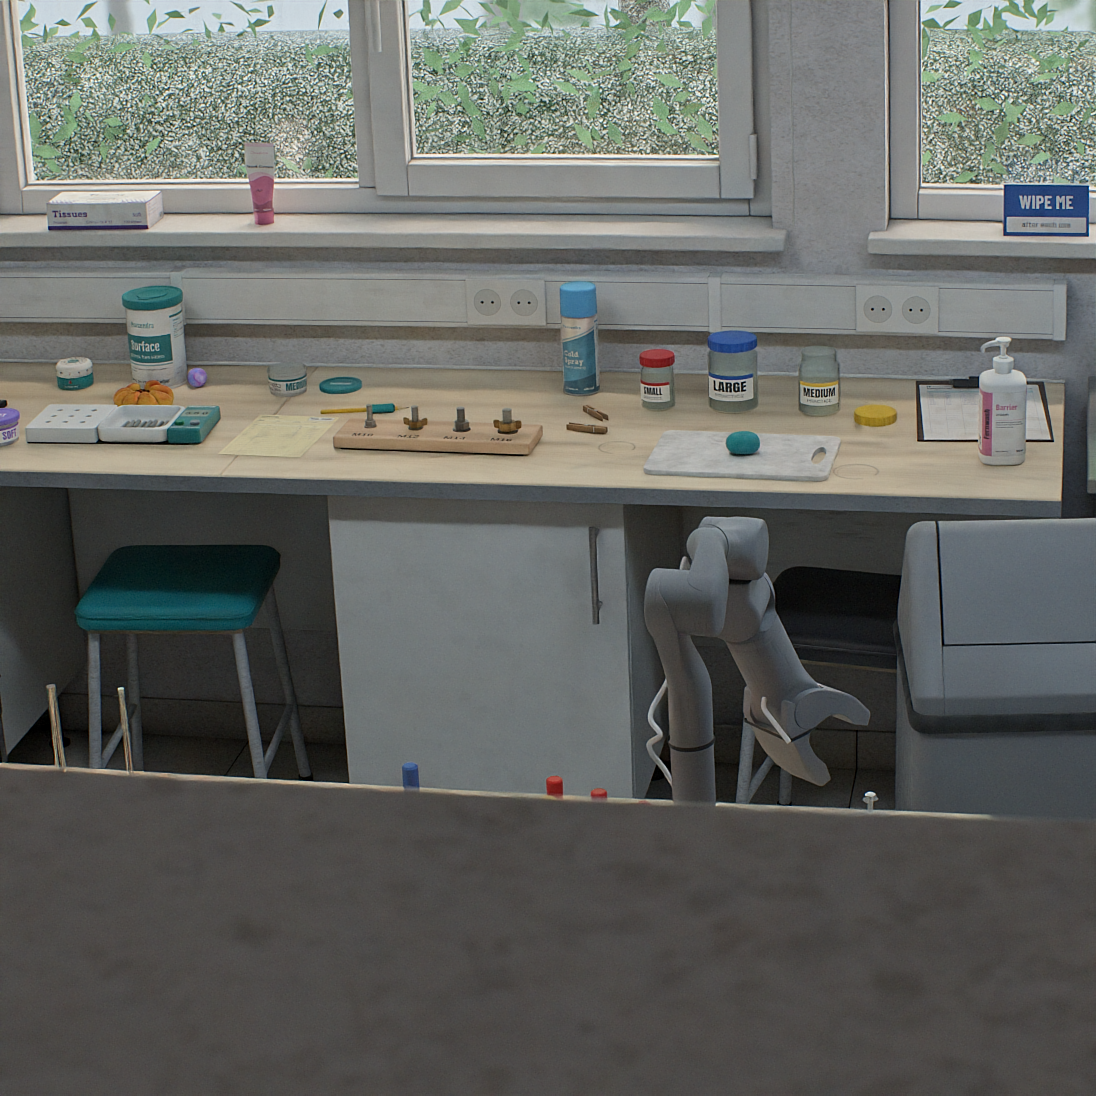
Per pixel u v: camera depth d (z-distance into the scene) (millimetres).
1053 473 4140
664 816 236
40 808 241
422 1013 205
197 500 4954
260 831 236
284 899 224
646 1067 197
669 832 233
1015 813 3728
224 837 235
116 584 4603
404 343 4782
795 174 4531
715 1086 194
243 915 221
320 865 229
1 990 210
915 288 4519
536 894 223
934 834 230
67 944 217
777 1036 200
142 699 5153
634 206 4695
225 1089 196
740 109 4570
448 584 4318
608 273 4637
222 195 4831
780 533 4760
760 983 208
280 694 5101
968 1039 198
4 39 4795
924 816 234
